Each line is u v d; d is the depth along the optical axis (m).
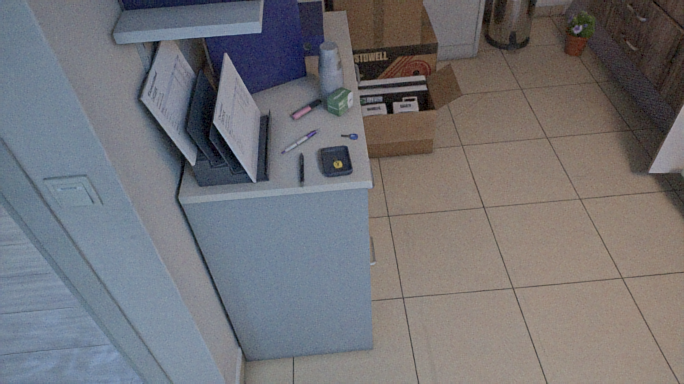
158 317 1.375
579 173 2.588
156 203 1.199
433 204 2.491
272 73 1.591
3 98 0.859
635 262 2.205
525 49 3.398
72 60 0.866
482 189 2.544
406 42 2.726
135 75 1.144
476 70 3.260
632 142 2.727
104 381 1.950
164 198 1.256
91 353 2.033
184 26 1.007
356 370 1.931
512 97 3.048
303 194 1.336
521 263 2.230
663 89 2.738
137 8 1.063
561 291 2.125
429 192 2.548
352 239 1.488
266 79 1.594
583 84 3.101
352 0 2.538
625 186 2.512
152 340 1.458
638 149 2.688
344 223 1.433
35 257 2.381
